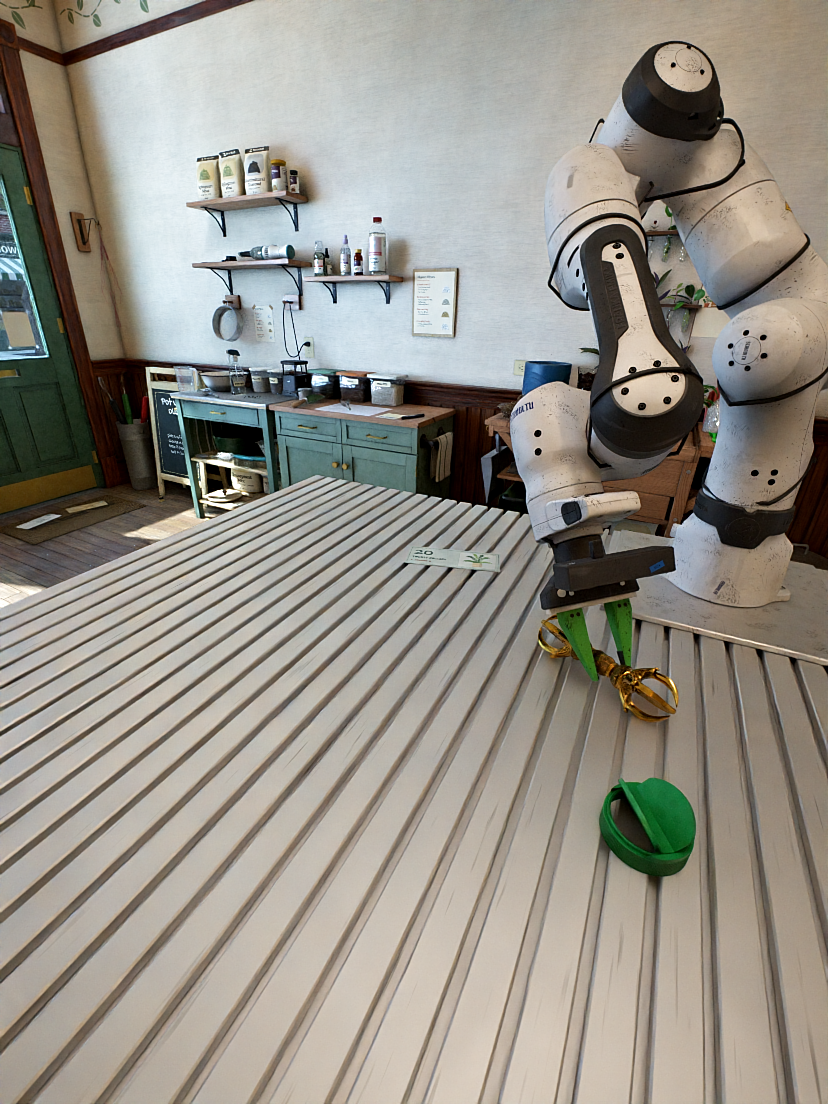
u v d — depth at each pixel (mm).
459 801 406
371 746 471
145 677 535
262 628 624
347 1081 261
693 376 435
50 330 3160
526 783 437
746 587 668
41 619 630
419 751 452
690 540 705
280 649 585
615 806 417
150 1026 271
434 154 2178
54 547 2775
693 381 434
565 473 533
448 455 2422
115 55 2713
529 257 2165
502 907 332
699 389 438
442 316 2432
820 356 518
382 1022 275
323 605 676
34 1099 250
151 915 322
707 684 543
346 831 380
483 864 359
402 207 2329
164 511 3310
